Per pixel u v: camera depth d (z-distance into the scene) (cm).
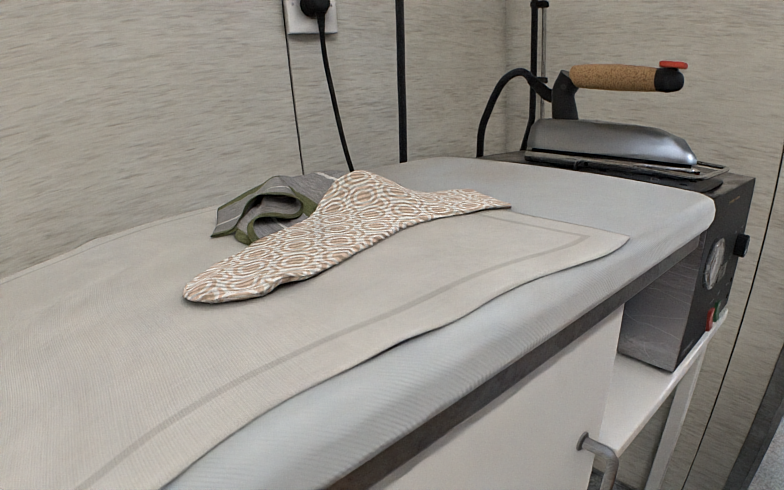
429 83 74.2
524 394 30.7
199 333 19.3
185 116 49.3
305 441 14.2
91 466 12.3
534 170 51.4
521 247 27.1
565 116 57.6
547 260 25.0
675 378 57.6
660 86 47.6
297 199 34.4
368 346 17.4
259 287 22.0
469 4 72.6
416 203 33.8
